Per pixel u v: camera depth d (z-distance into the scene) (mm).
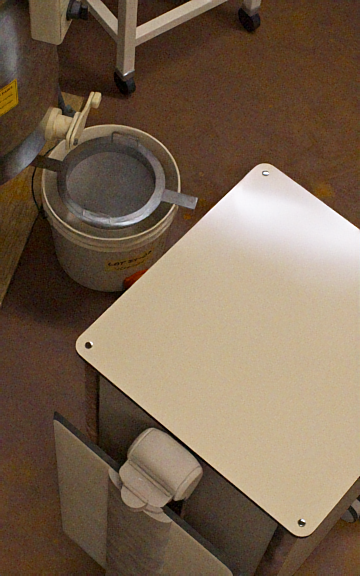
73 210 2465
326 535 2439
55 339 2619
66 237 2485
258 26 3079
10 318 2637
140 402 1612
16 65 2075
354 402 1635
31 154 2351
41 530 2401
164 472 1549
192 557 1627
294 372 1651
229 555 1855
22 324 2631
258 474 1573
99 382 1709
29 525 2404
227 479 1566
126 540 1755
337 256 1751
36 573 2356
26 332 2622
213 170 2875
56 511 2423
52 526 2407
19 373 2572
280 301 1706
